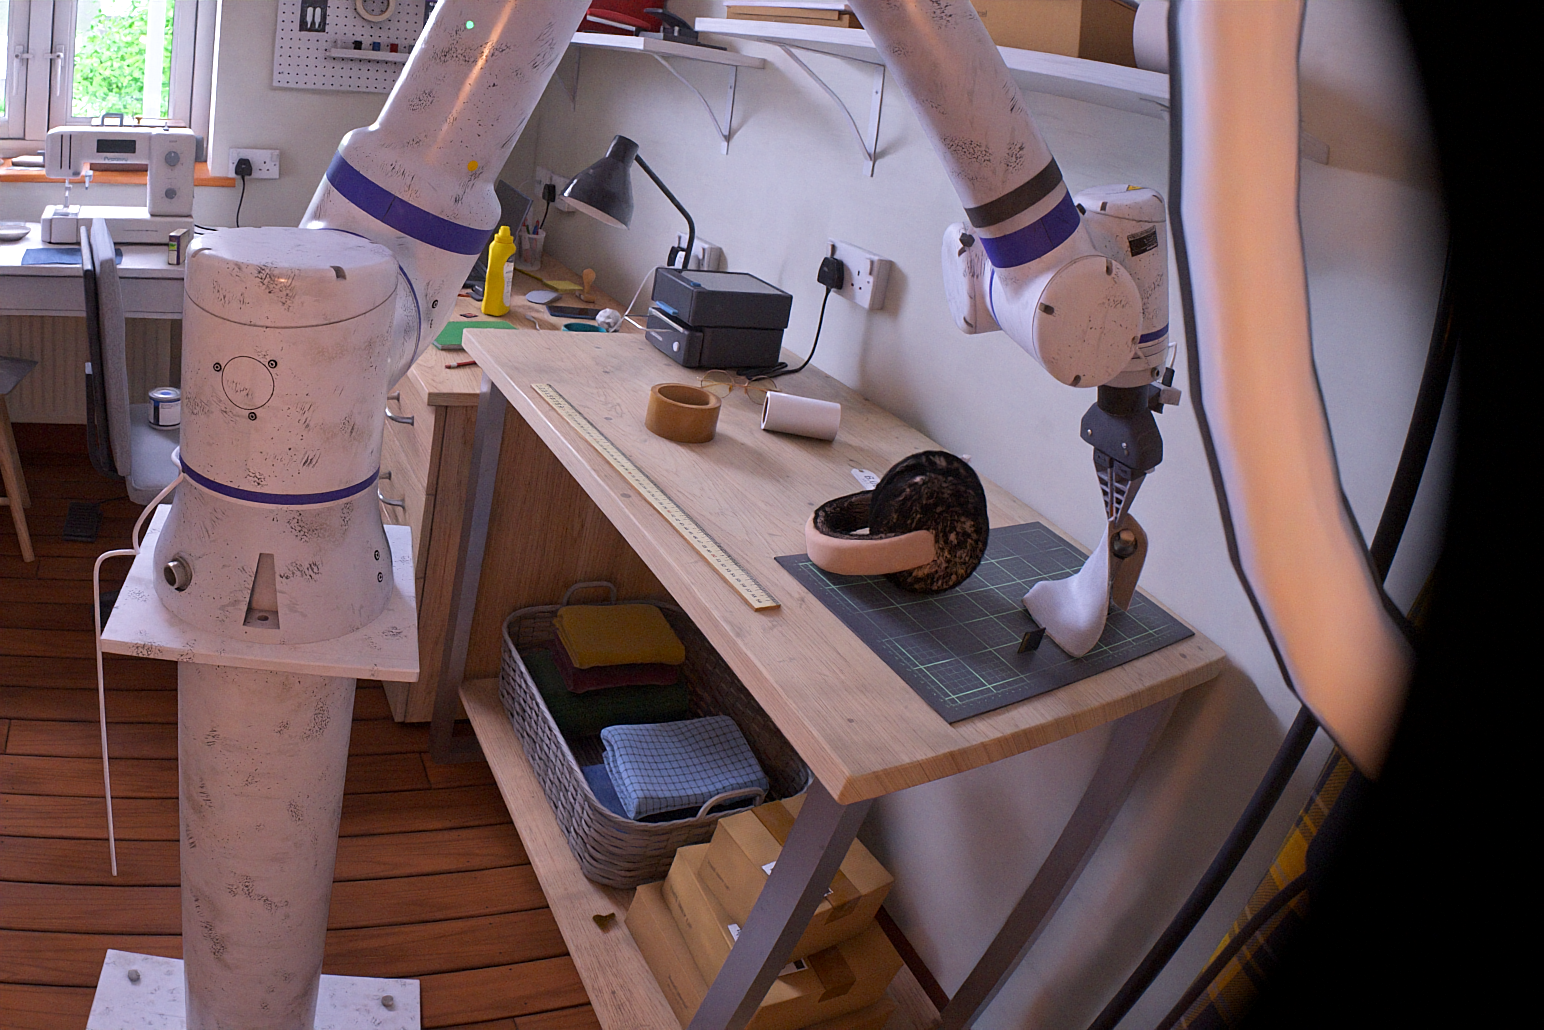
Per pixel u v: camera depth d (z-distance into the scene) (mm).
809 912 720
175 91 3173
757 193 1847
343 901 1520
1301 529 121
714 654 1683
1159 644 752
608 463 1169
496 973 1371
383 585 809
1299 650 123
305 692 810
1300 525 121
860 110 1505
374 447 780
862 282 1474
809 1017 934
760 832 1074
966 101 588
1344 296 604
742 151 1897
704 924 1075
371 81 2917
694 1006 1031
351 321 717
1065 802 952
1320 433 120
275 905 890
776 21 1307
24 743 1833
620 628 1692
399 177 844
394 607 824
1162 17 655
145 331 2988
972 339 1250
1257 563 133
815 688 739
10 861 1524
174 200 2588
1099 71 701
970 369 1253
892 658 772
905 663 763
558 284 2514
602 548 1893
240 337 713
